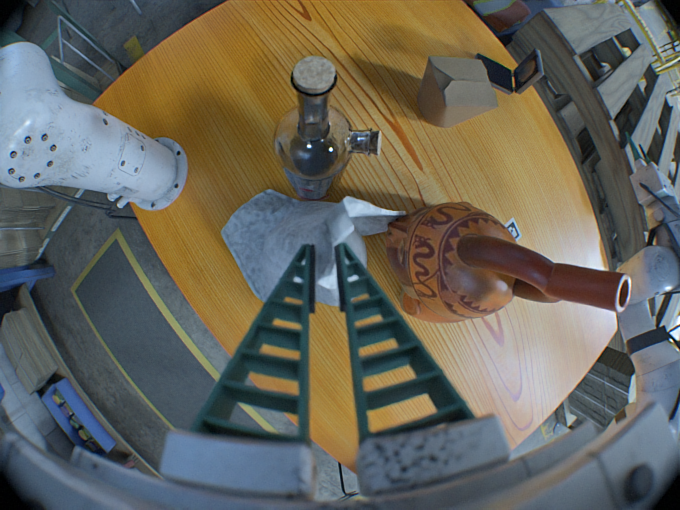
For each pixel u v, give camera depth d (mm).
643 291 204
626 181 406
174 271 378
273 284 257
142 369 1096
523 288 219
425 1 385
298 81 113
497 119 415
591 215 457
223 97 367
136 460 907
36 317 819
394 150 400
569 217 447
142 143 259
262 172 383
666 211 190
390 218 346
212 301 387
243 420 1167
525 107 421
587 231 457
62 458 676
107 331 1062
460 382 441
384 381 424
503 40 750
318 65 113
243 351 60
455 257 240
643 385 170
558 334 464
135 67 339
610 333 498
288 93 377
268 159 382
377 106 393
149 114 353
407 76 394
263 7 357
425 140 404
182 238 376
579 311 469
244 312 393
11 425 463
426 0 385
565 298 142
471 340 436
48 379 798
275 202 383
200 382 1134
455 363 436
